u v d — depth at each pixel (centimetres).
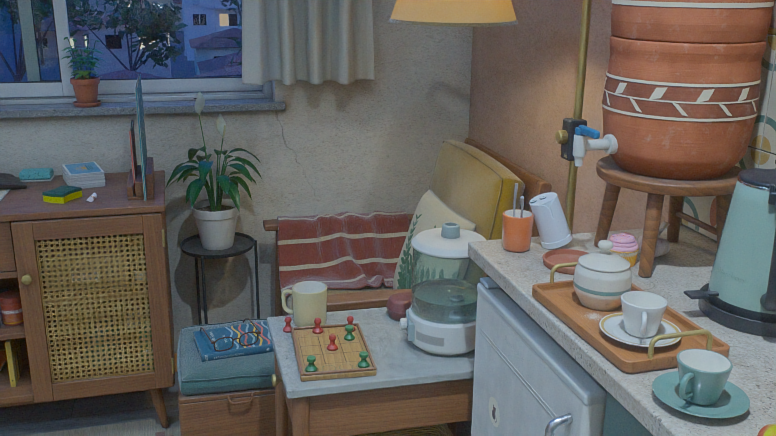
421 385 169.8
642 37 129.9
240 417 209.7
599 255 124.3
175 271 277.4
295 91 269.9
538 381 129.7
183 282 279.2
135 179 232.7
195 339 223.1
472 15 176.3
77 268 235.6
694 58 126.5
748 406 96.1
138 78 240.7
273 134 272.2
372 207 289.0
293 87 269.3
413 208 293.2
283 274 260.4
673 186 132.4
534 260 146.7
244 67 251.9
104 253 236.9
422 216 235.6
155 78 268.4
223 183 244.6
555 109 222.3
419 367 169.8
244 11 247.2
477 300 154.9
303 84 269.9
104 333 247.9
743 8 124.4
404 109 281.4
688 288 134.8
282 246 261.4
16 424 254.0
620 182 137.7
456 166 244.0
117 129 258.9
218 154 256.7
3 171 253.9
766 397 100.9
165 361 239.5
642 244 138.6
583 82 172.9
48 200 227.2
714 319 122.0
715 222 157.2
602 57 196.3
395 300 191.0
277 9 255.9
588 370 112.0
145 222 225.9
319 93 272.1
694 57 126.5
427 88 281.3
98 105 255.3
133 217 224.7
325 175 281.1
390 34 272.5
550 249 152.6
